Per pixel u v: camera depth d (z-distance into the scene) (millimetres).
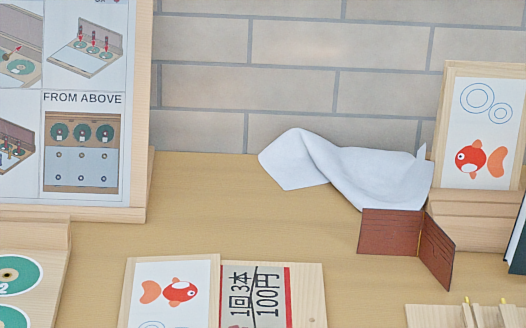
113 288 1323
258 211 1470
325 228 1445
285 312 1286
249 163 1568
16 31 1421
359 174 1550
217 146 1616
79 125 1430
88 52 1425
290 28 1526
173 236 1415
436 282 1362
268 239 1419
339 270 1373
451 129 1430
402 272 1375
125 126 1432
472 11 1516
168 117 1592
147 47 1427
